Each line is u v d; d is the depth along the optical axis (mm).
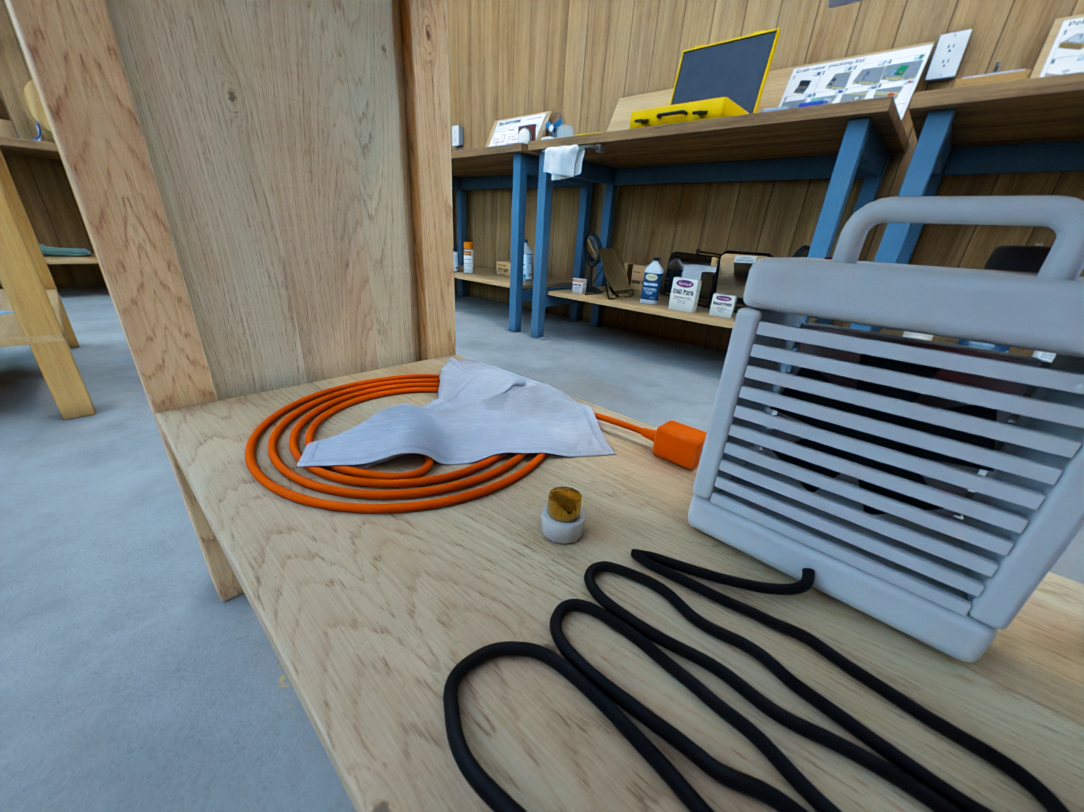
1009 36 1293
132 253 415
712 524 309
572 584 272
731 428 281
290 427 453
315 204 537
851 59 1514
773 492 323
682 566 283
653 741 189
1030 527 196
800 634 239
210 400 502
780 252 1857
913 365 241
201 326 491
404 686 206
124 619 559
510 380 564
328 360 612
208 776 408
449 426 448
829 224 1226
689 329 2233
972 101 963
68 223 2687
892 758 184
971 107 997
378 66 539
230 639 541
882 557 261
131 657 512
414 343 709
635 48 2046
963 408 231
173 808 385
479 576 274
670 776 172
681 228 2123
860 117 1121
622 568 278
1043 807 175
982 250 1447
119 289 417
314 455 384
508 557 291
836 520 294
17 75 2380
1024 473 192
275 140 486
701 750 181
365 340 644
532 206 2736
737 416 276
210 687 485
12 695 465
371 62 532
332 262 574
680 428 426
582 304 2669
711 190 1981
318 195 536
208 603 589
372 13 516
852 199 1644
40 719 445
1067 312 171
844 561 255
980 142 1291
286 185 508
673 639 231
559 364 1761
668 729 188
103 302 2391
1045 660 239
